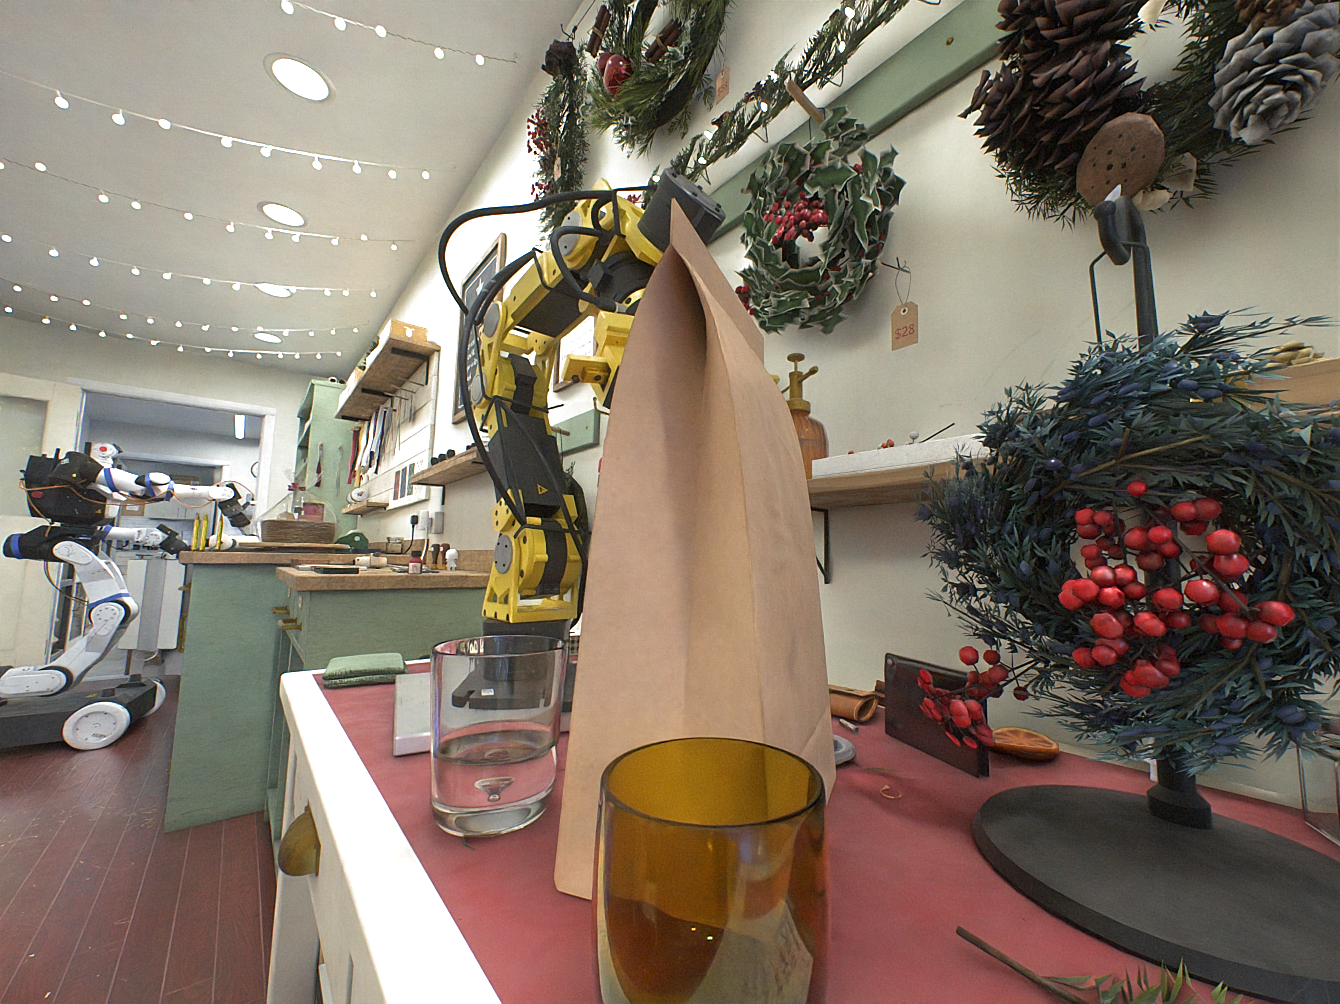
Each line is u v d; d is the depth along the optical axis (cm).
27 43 162.0
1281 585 23.5
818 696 34.2
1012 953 21.8
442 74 170.2
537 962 20.9
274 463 439.2
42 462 250.6
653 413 28.2
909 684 46.5
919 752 44.9
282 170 214.0
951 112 63.1
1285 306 41.2
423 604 136.2
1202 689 24.7
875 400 67.9
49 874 147.0
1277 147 42.2
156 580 342.5
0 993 107.5
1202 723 24.6
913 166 66.4
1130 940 21.9
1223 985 20.1
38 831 169.3
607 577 26.7
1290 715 22.6
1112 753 25.7
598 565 26.6
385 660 68.6
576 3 147.7
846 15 68.6
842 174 64.3
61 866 150.8
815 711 32.6
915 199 65.8
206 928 127.0
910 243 65.9
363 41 159.6
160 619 342.0
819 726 34.2
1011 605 30.7
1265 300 42.1
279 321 353.6
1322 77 35.8
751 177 73.0
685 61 93.1
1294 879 24.9
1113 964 21.3
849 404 70.8
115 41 160.9
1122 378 27.0
